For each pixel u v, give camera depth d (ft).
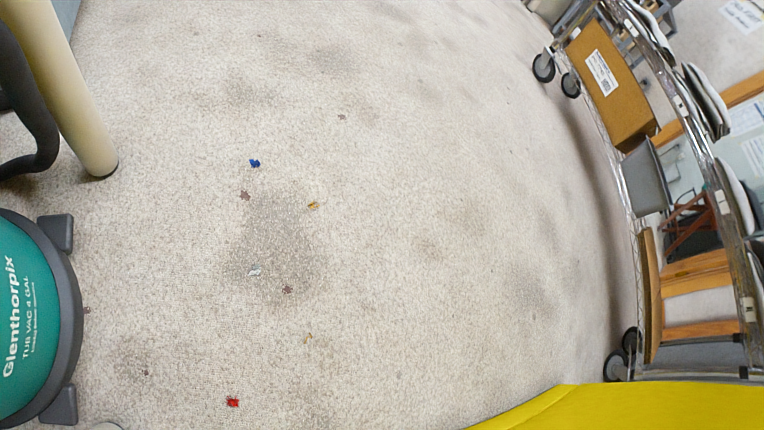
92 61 1.899
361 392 1.350
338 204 1.623
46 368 1.051
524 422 0.959
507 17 2.550
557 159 1.819
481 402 1.289
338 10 2.117
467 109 1.875
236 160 1.686
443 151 1.747
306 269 1.525
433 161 1.721
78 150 1.338
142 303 1.473
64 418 1.107
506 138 1.824
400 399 1.331
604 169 1.890
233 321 1.454
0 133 1.743
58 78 0.909
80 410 1.321
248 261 1.534
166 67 1.875
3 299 0.769
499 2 2.688
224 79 1.849
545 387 1.258
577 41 1.247
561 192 1.714
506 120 1.883
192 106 1.785
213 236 1.568
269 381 1.375
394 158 1.715
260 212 1.605
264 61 1.902
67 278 1.215
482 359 1.367
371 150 1.725
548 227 1.612
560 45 1.542
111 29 1.994
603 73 1.025
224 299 1.483
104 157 1.465
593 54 1.072
